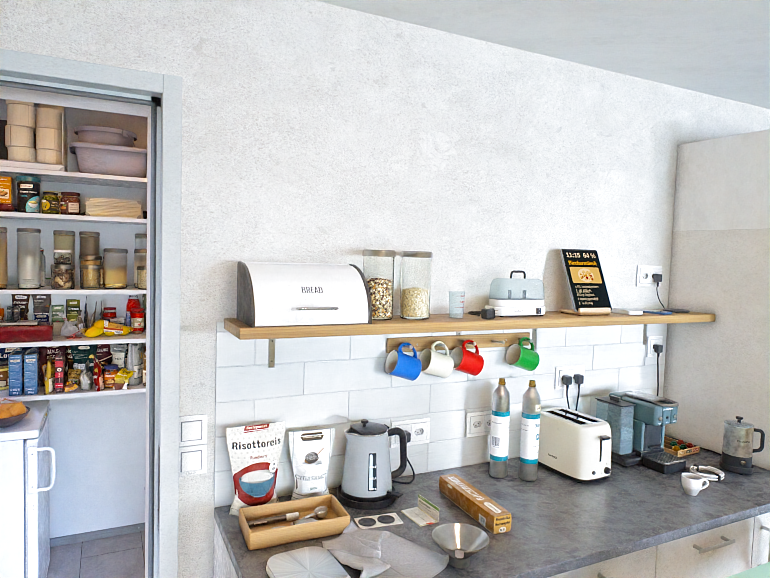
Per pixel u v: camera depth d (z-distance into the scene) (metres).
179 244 1.497
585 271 2.091
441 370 1.849
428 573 1.328
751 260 2.129
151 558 1.563
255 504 1.586
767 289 2.078
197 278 1.578
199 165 1.560
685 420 2.371
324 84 1.702
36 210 2.671
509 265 2.057
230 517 1.577
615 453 2.084
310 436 1.688
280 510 1.579
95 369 2.823
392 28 1.788
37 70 1.331
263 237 1.652
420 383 1.915
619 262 2.304
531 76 2.043
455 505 1.698
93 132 2.774
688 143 2.361
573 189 2.168
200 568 1.637
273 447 1.624
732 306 2.194
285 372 1.702
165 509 1.527
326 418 1.771
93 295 3.106
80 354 2.947
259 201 1.640
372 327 1.582
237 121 1.597
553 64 2.084
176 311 1.505
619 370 2.336
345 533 1.465
